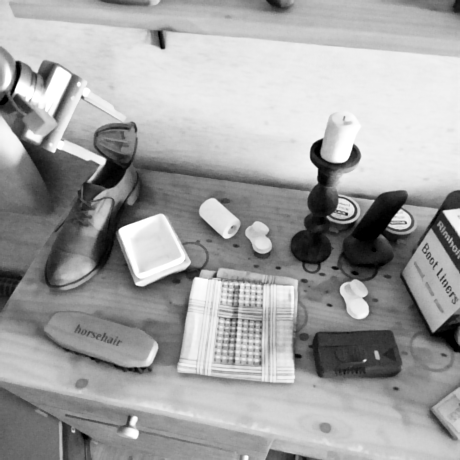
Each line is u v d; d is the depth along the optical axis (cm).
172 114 72.9
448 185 73.8
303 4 43.9
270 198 77.9
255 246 68.7
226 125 72.5
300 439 50.3
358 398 53.5
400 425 51.3
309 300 63.2
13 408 93.1
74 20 44.2
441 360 56.9
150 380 54.9
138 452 113.4
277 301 61.0
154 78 67.4
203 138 76.1
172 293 63.9
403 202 56.1
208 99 68.7
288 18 41.5
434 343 58.6
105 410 61.7
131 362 52.3
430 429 51.0
